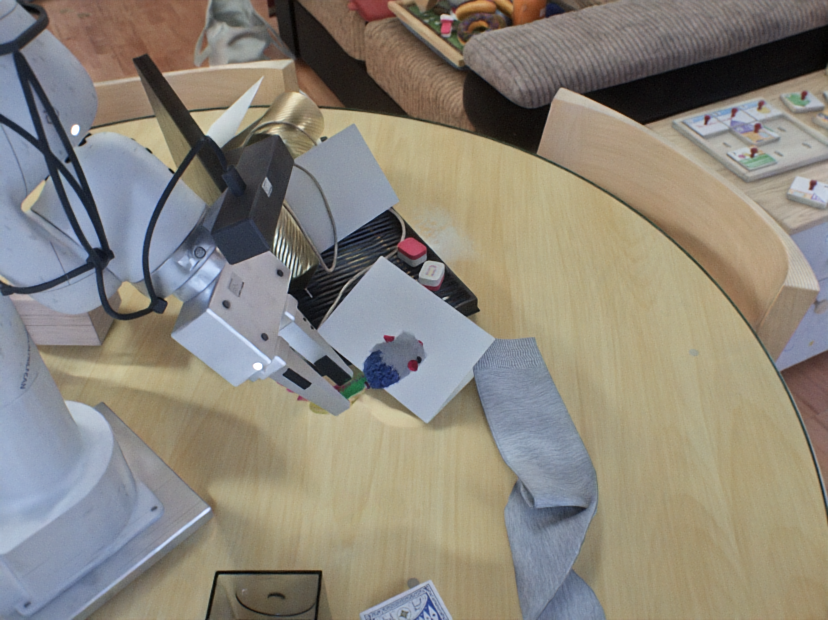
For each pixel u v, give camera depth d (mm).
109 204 494
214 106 1281
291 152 906
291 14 2816
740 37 1632
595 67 1515
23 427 539
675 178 1050
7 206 438
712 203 1004
